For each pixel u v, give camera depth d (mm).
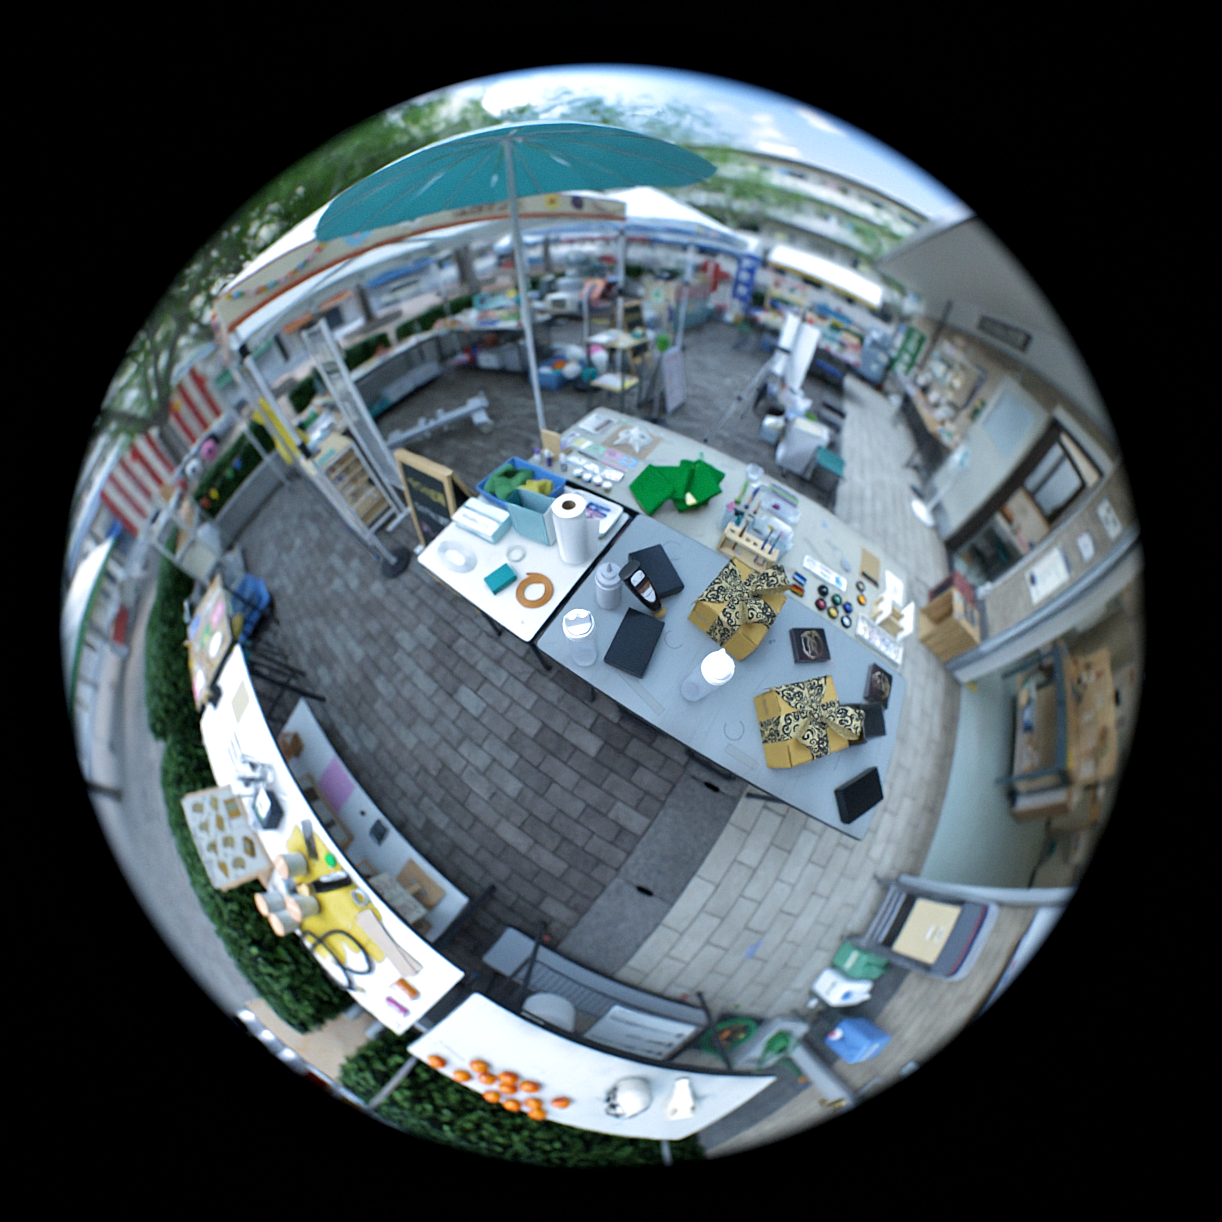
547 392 2839
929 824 1070
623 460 1263
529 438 2446
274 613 1744
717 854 1194
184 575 1237
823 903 995
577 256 3301
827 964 783
